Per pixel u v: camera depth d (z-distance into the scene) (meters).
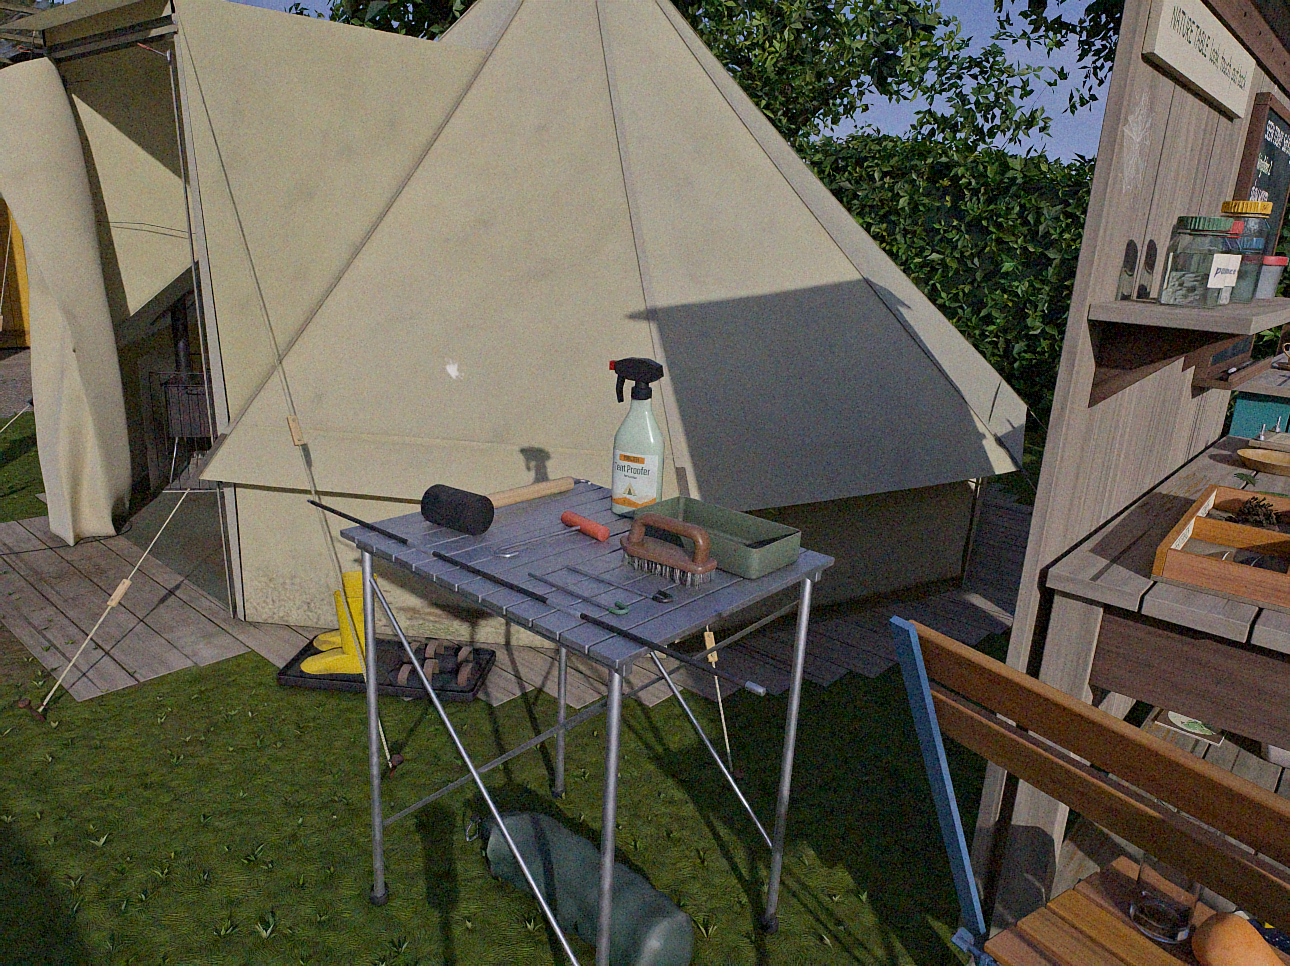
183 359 3.840
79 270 2.848
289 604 2.584
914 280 6.289
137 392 3.938
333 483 2.356
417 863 1.688
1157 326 1.039
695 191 3.086
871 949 1.541
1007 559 3.486
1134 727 0.634
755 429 2.541
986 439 2.945
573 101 3.156
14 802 1.797
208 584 2.861
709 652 1.569
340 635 2.293
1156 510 1.452
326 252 2.696
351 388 2.518
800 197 3.278
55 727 2.048
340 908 1.569
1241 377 1.721
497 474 2.361
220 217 2.379
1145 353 1.121
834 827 1.855
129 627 2.548
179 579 2.890
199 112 2.305
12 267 6.836
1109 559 1.209
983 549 3.586
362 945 1.492
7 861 1.637
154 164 3.148
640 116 3.160
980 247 5.952
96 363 2.949
